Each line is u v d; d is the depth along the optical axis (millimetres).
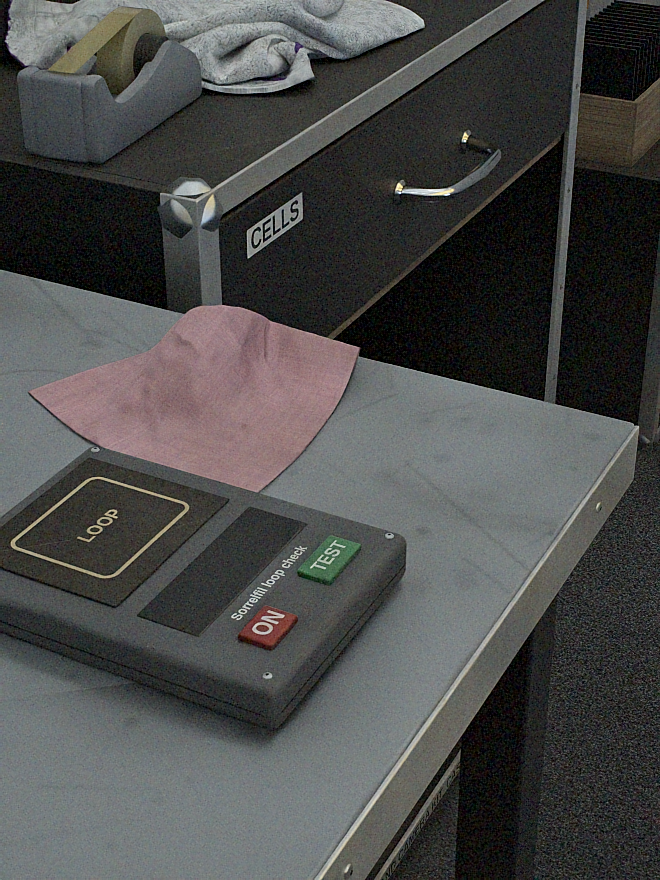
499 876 937
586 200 2335
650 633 2085
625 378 2447
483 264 1664
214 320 810
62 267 1013
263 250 1025
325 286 1124
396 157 1180
